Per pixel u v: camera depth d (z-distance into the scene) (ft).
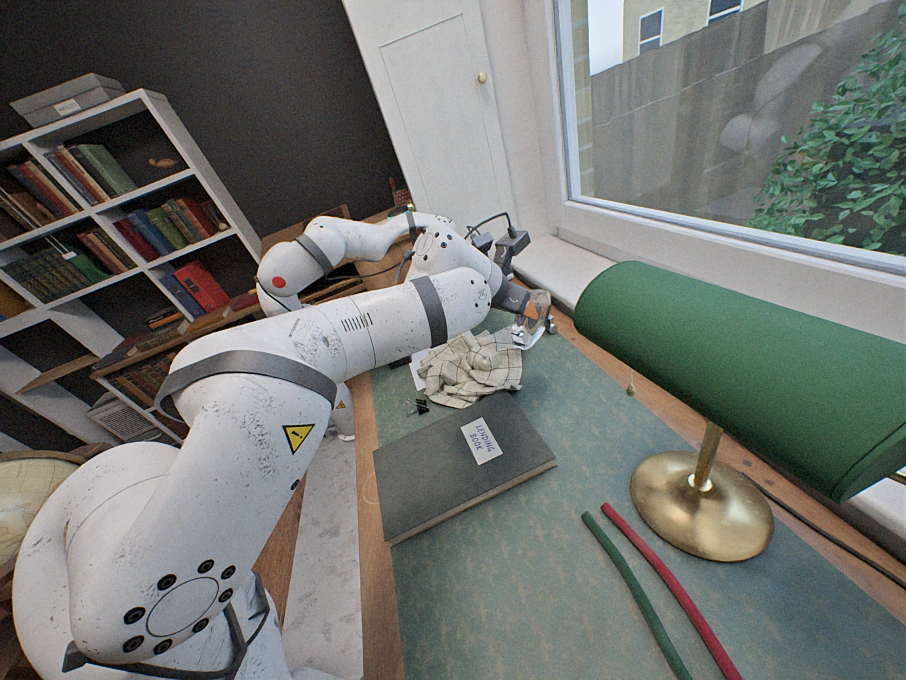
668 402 1.983
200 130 5.755
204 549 0.630
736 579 1.303
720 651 1.146
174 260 6.670
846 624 1.138
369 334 1.074
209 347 0.788
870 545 1.266
